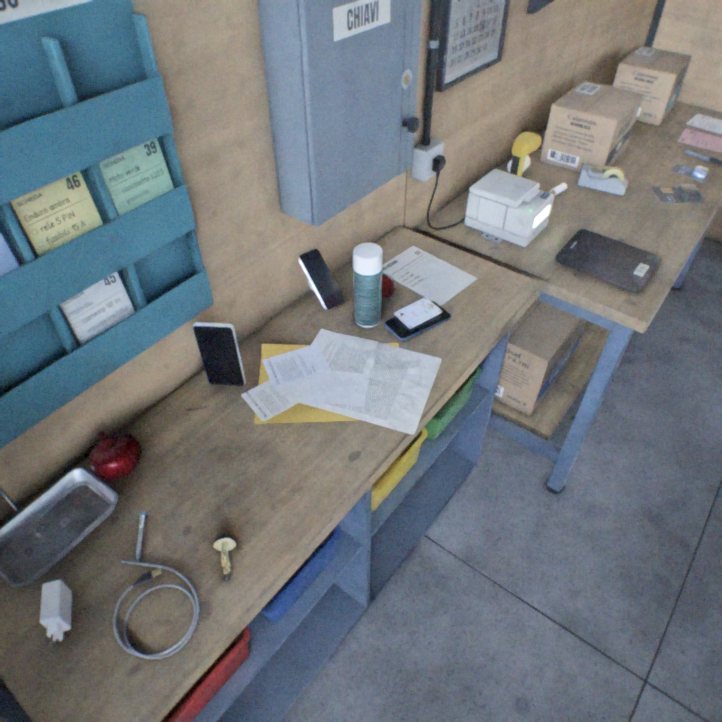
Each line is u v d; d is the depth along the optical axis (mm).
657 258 1514
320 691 1541
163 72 821
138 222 863
